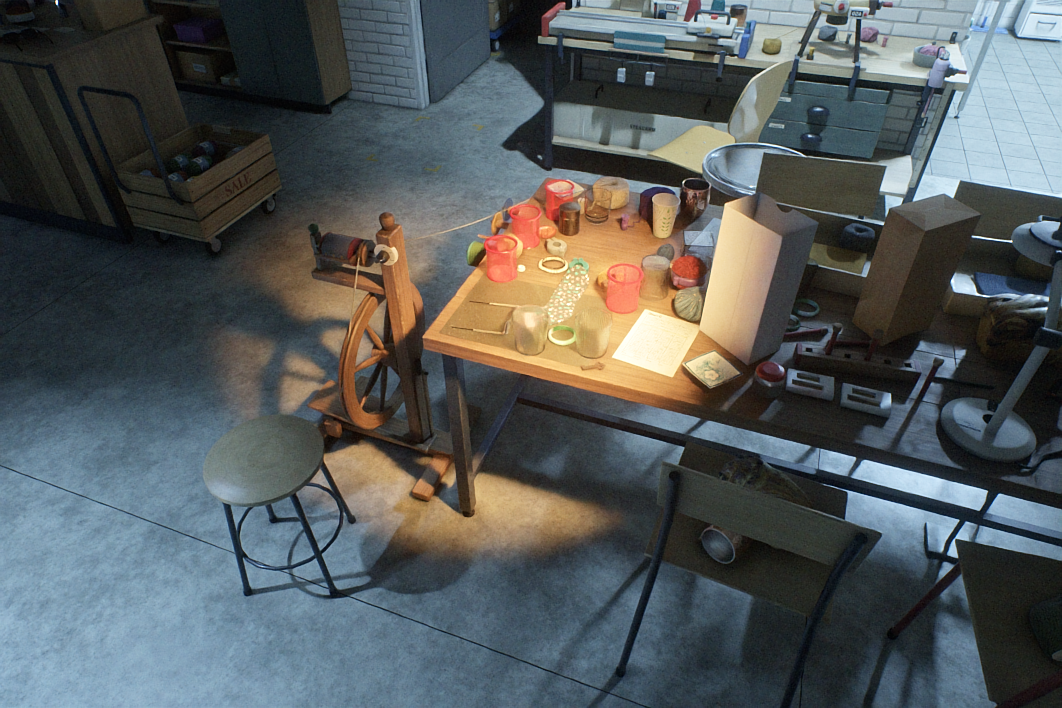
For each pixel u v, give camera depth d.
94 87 2.779
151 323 2.923
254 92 4.678
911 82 3.041
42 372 2.691
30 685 1.778
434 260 3.280
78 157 3.113
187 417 2.502
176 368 2.705
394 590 1.976
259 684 1.777
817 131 3.307
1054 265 1.334
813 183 2.270
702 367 1.573
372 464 2.331
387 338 2.128
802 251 1.442
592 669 1.802
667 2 3.382
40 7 3.362
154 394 2.594
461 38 4.973
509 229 2.060
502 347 1.644
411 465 2.327
